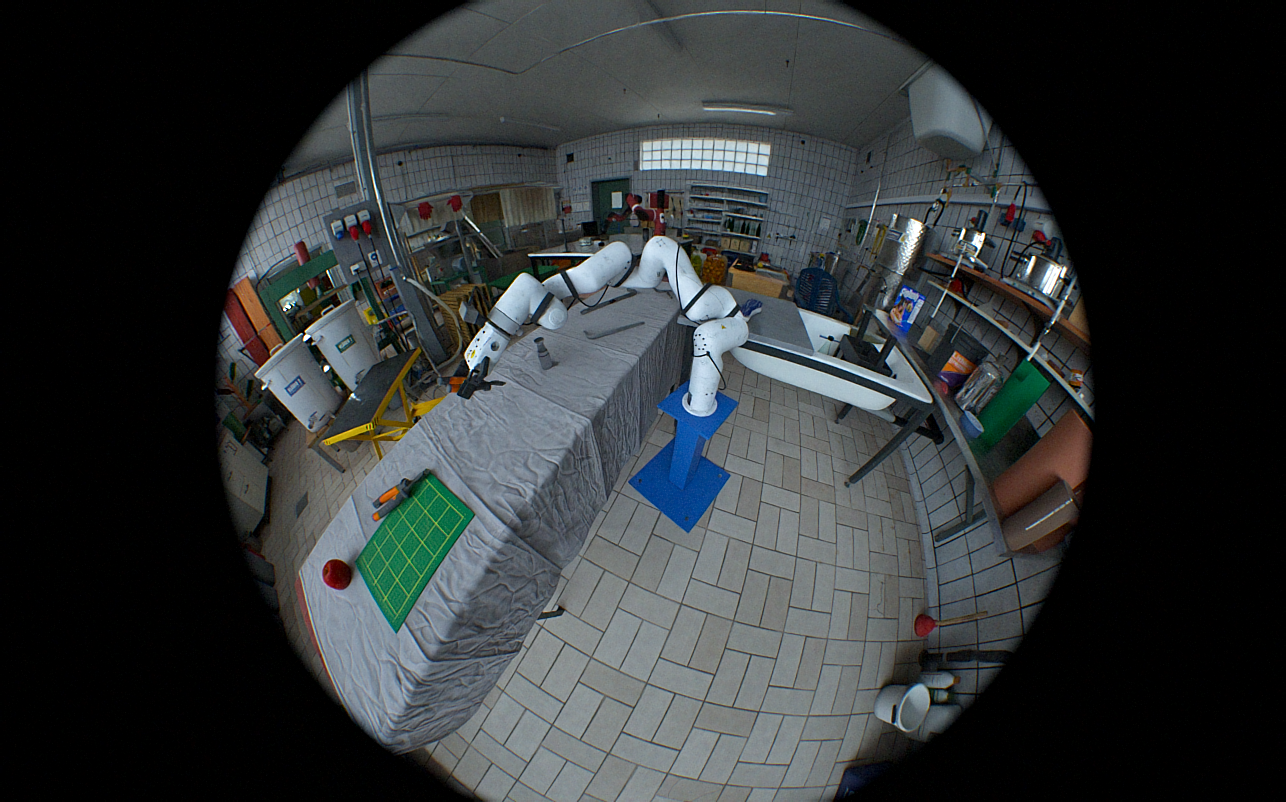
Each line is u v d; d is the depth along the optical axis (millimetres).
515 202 1825
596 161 4263
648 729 391
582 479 578
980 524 467
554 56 880
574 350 770
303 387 594
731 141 3196
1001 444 405
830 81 843
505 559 334
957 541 575
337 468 889
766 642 643
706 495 1164
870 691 334
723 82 1499
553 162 4410
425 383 1746
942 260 801
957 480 736
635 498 1156
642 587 846
